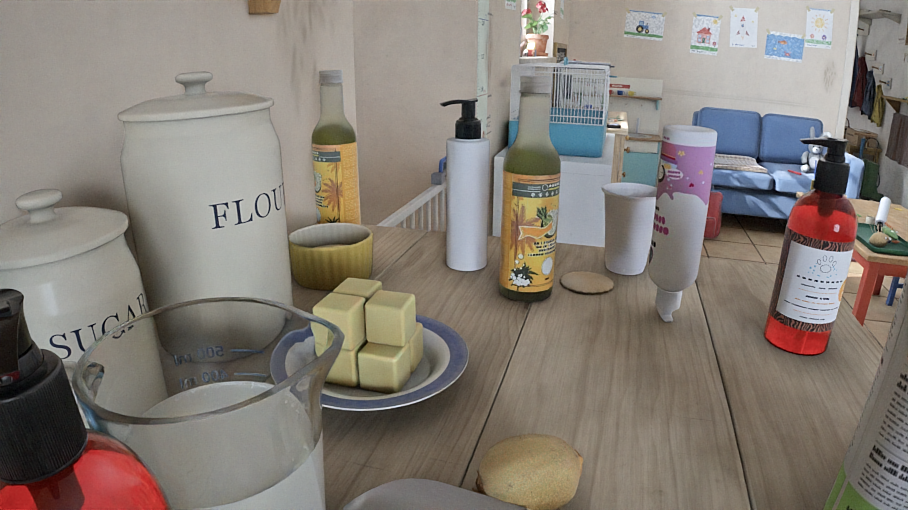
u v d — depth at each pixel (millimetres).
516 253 538
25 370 116
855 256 2017
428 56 1631
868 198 4718
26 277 275
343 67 847
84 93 411
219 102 388
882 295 2700
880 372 221
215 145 386
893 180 4675
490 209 2022
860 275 2969
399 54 1652
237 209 407
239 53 603
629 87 4242
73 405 130
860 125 5486
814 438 348
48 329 284
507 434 365
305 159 776
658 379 425
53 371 122
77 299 293
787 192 3453
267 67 659
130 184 392
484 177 600
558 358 456
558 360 453
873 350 456
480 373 435
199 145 381
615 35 4157
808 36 3741
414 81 1670
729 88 4055
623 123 2773
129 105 462
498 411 389
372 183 1828
